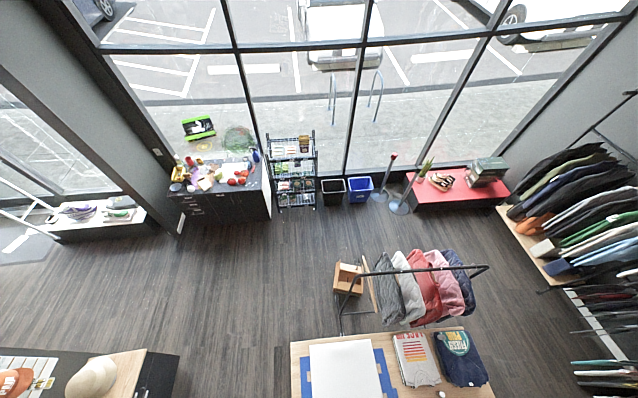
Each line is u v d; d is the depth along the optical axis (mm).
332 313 2953
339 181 3769
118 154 2556
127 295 3116
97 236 3464
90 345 2822
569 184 2437
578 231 2562
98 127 2351
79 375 1815
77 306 3060
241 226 3672
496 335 2846
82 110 2209
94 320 2965
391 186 4124
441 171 3922
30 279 3267
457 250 3436
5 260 3418
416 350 2005
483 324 2906
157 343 2808
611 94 2589
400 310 1760
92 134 2279
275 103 5616
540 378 2641
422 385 1923
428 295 1848
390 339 2113
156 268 3308
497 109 5366
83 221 3272
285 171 3157
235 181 2968
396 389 1920
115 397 1947
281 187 3421
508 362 2707
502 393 2562
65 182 4207
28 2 1911
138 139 2880
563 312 3002
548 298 3088
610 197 2258
